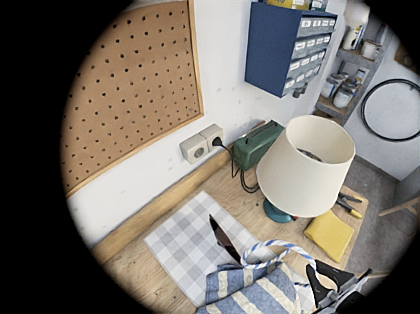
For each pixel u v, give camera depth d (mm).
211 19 339
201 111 444
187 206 590
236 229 553
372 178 1886
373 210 1599
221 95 510
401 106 1422
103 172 308
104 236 419
